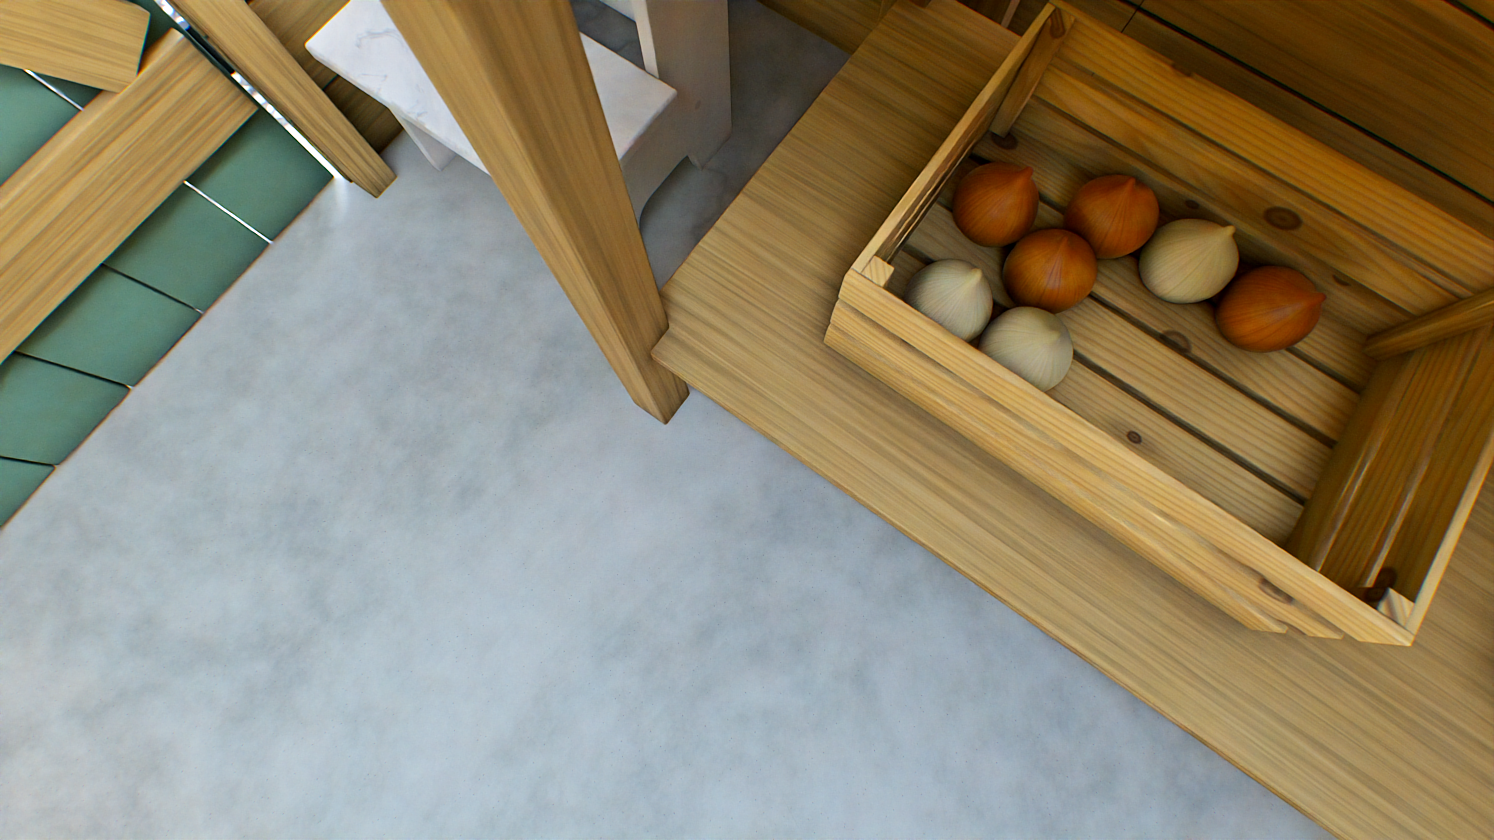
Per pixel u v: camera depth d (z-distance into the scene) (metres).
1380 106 0.557
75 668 0.713
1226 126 0.482
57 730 0.698
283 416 0.778
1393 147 0.581
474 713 0.699
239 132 0.710
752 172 0.848
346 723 0.698
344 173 0.830
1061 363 0.495
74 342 0.693
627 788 0.681
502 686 0.705
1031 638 0.712
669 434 0.768
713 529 0.742
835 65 0.886
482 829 0.673
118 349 0.738
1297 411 0.539
